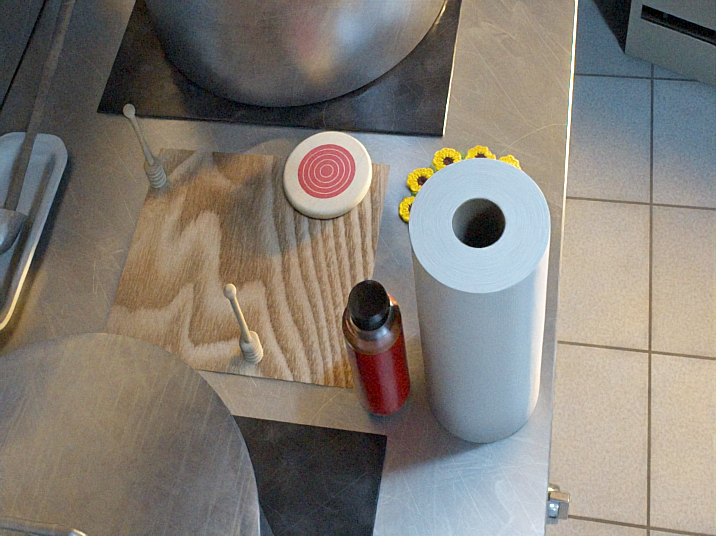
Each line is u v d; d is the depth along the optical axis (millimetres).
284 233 1059
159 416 727
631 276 1925
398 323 846
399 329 846
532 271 729
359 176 1071
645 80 2161
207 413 729
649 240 1960
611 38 2233
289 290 1022
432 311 778
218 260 1052
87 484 698
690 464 1726
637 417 1781
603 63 2200
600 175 2052
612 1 2288
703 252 1931
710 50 2065
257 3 1022
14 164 1154
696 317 1864
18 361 773
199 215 1085
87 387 746
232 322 1012
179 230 1078
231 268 1045
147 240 1077
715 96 2115
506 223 751
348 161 1083
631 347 1851
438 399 893
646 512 1695
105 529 680
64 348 773
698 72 2125
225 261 1050
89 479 700
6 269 1080
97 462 706
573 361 1852
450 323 770
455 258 742
